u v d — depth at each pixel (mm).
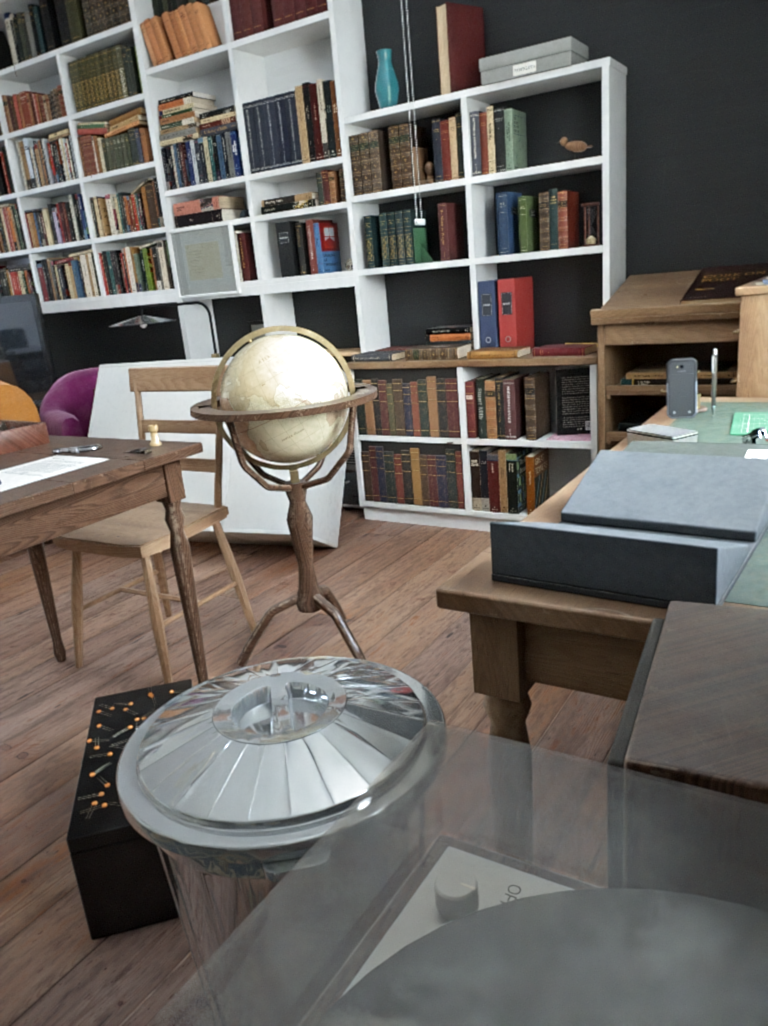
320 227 3580
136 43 3780
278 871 882
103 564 3425
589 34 2934
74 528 1749
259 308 4148
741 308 1872
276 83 3696
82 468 1807
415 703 1132
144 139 3957
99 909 1391
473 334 3302
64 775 1910
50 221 4521
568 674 906
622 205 3006
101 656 2534
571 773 1740
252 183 3693
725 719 485
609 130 2795
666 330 2632
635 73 2892
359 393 2102
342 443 3377
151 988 1297
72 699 2275
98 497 1797
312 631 2572
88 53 4100
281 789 952
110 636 2679
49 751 2020
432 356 3262
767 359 1874
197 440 3302
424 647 2389
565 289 3264
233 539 3389
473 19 3061
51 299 4700
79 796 1456
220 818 927
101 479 1736
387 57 3243
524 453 3262
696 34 2756
